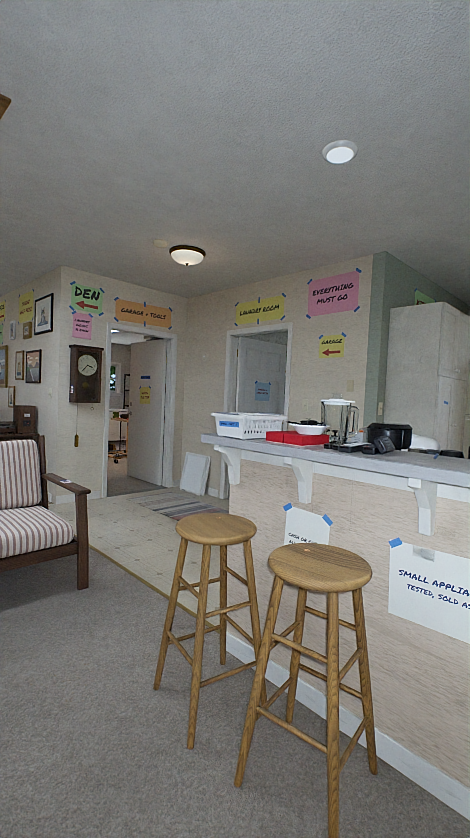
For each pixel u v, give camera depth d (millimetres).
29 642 1979
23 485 2815
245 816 1200
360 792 1290
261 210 2847
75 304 4419
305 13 1389
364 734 1460
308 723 1557
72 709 1574
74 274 4391
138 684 1726
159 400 5492
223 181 2489
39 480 2915
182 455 5567
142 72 1675
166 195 2695
